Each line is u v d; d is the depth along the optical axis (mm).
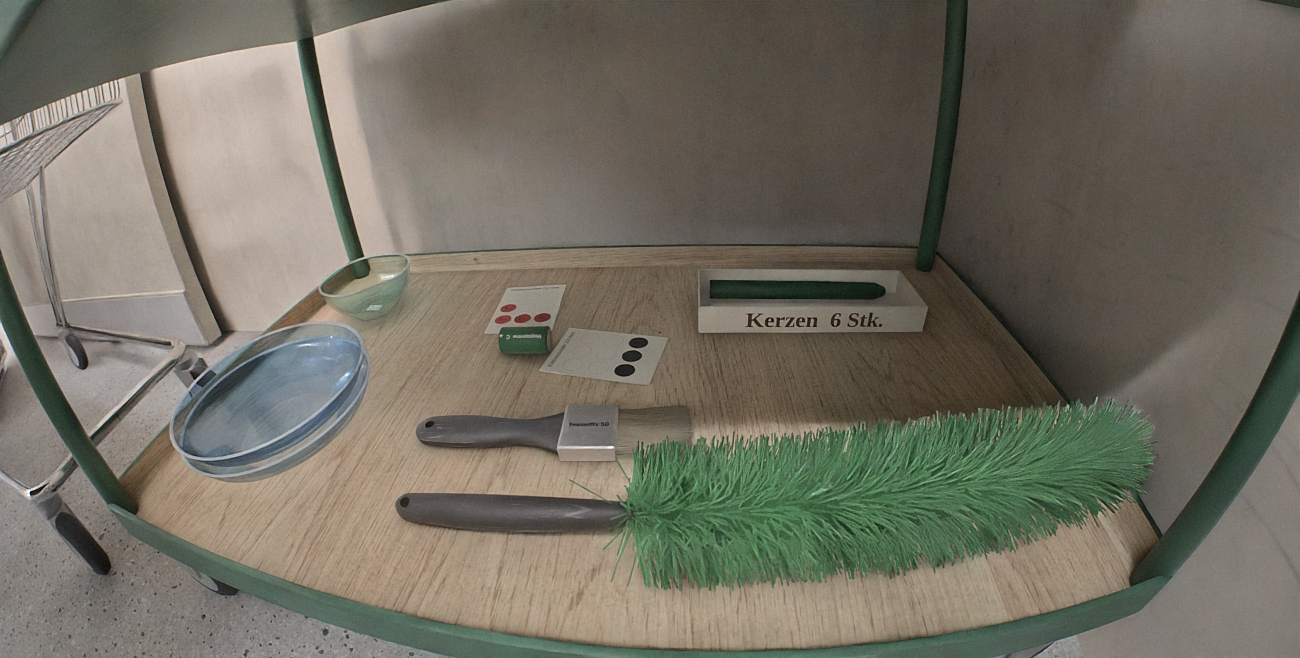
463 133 637
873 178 623
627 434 358
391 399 420
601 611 250
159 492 301
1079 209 348
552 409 403
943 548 216
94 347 842
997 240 496
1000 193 482
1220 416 187
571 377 440
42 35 86
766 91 581
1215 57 159
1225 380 185
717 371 437
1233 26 133
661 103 601
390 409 408
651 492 256
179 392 676
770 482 249
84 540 303
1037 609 210
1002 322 430
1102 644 258
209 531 276
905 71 545
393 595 253
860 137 597
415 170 668
